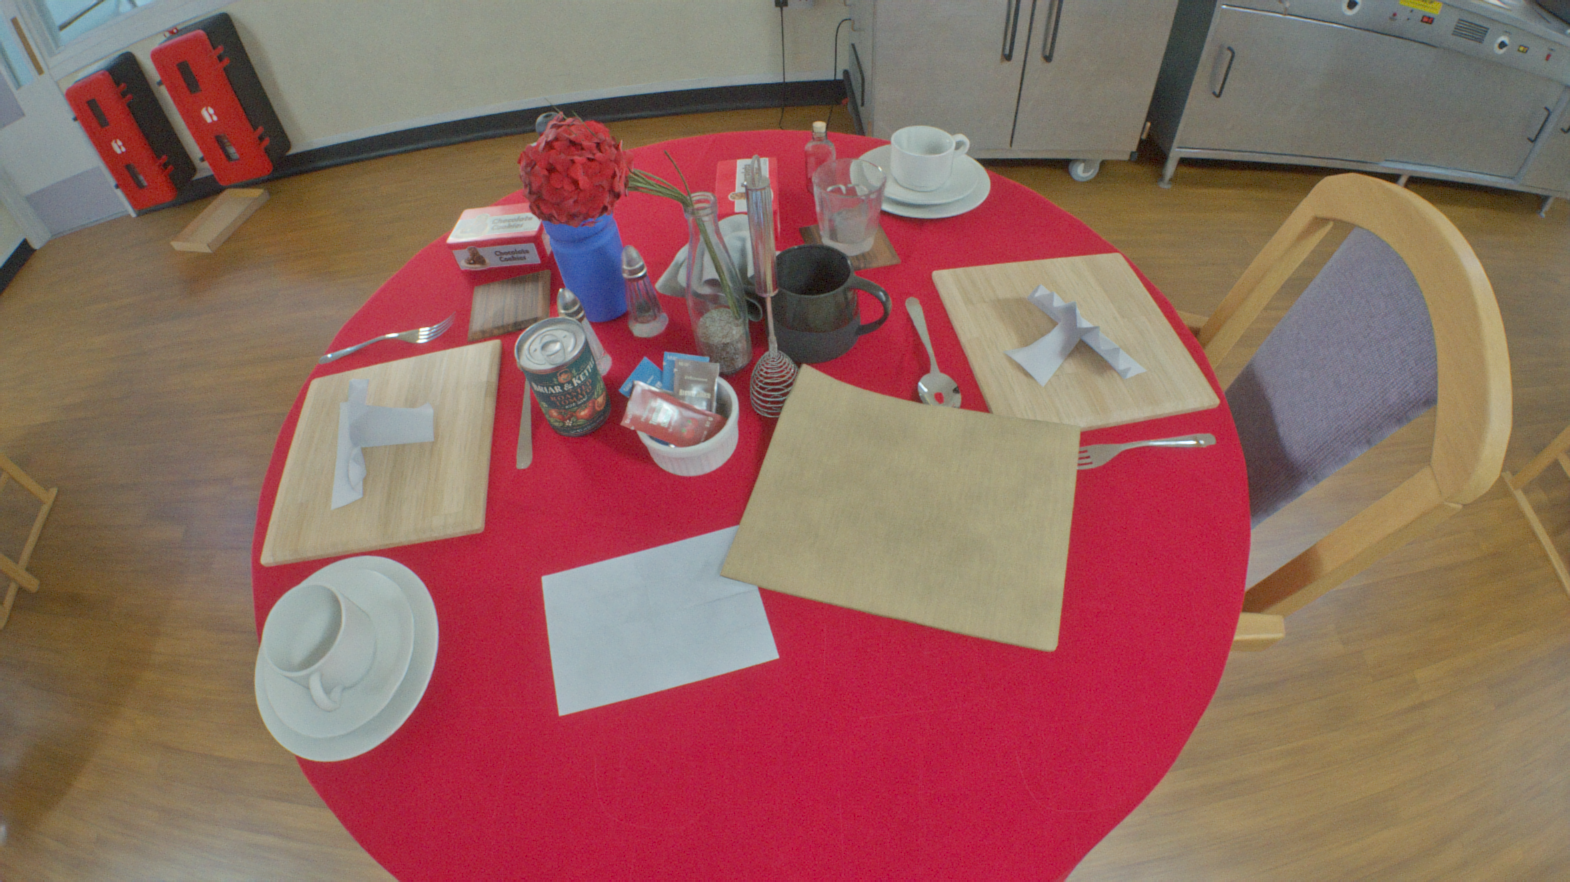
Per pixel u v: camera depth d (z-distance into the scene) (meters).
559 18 2.252
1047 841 0.431
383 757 0.465
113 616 1.270
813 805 0.454
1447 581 1.288
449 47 2.270
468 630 0.537
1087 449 0.640
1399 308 0.549
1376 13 1.647
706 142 1.006
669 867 0.426
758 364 0.645
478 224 0.815
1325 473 0.636
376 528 0.584
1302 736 1.118
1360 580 1.312
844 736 0.486
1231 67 1.847
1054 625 0.530
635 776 0.467
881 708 0.498
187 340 1.903
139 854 0.932
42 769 0.994
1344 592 1.298
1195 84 1.893
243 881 0.945
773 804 0.455
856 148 0.983
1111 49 1.780
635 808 0.452
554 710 0.497
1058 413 0.654
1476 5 1.546
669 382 0.633
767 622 0.543
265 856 0.983
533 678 0.513
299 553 0.569
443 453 0.638
